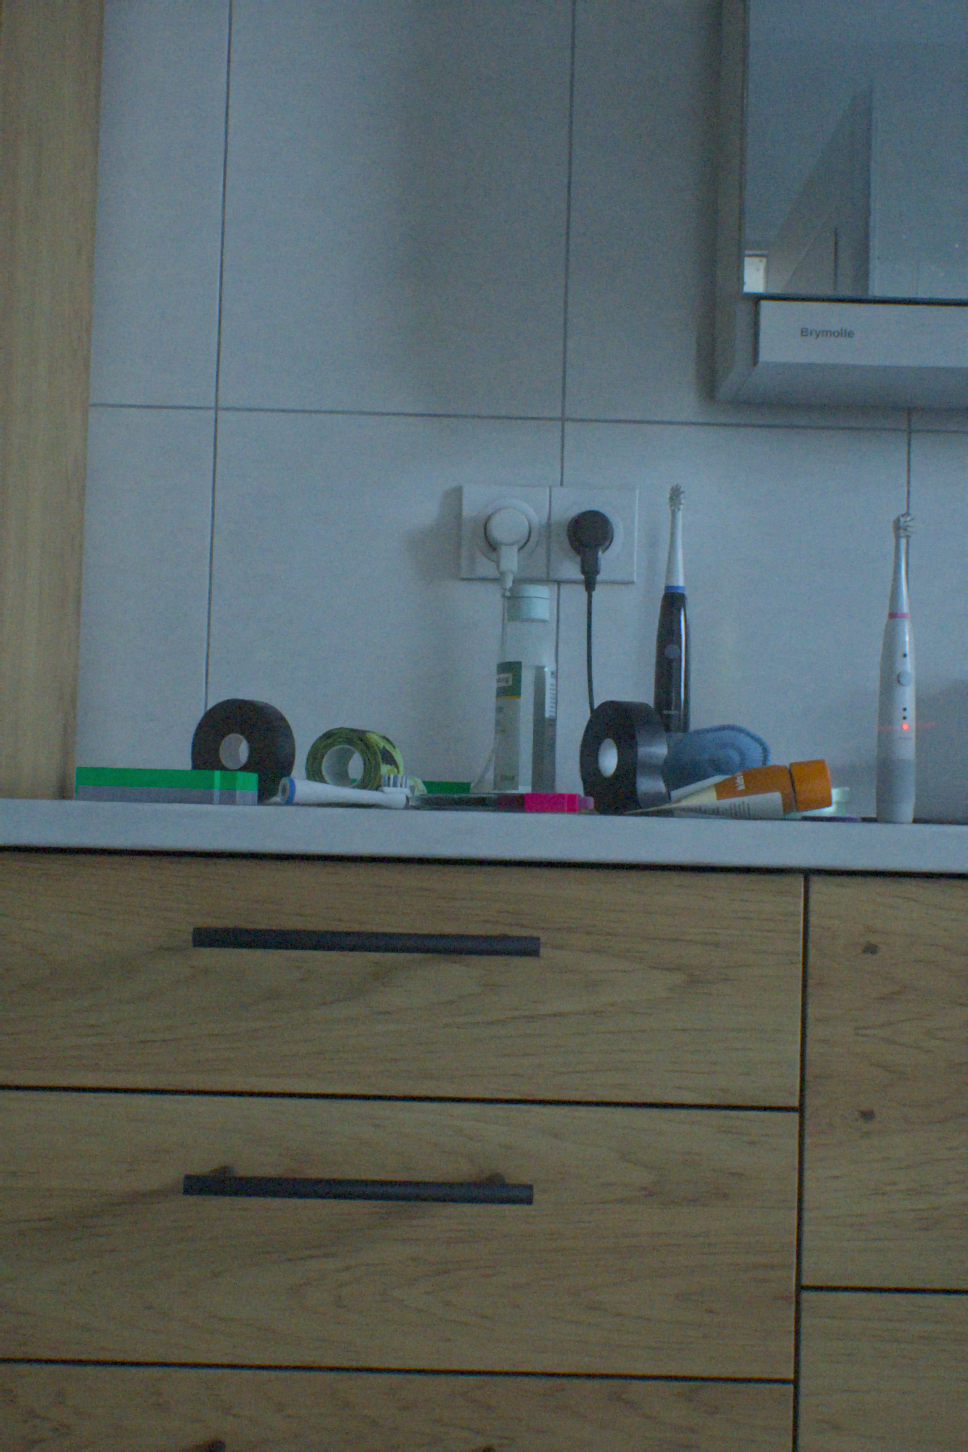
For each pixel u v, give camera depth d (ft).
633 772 4.401
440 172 5.389
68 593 5.155
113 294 5.364
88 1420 3.651
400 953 3.698
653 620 5.333
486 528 5.262
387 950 3.560
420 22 5.409
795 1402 3.693
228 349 5.360
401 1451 3.653
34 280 4.654
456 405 5.358
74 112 5.054
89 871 3.700
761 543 5.346
